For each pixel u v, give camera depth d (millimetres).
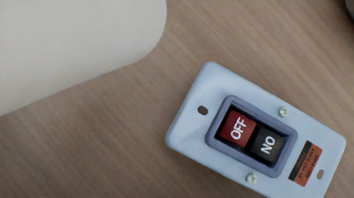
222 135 157
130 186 196
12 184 191
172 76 207
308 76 213
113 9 52
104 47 54
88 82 203
